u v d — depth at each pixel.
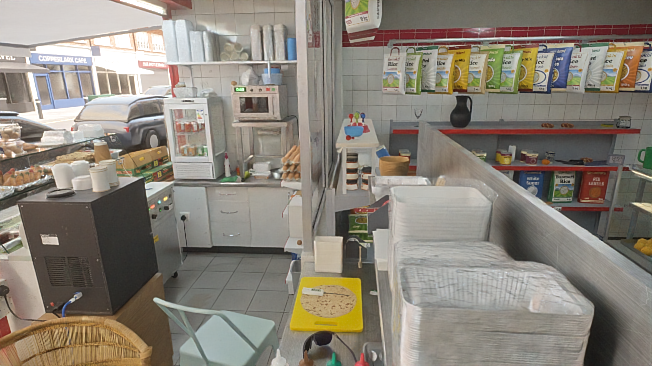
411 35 3.591
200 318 2.875
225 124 3.977
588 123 3.662
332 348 1.265
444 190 0.753
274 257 3.833
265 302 3.069
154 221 3.022
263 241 3.816
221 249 3.936
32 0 3.337
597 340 0.412
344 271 1.763
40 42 5.261
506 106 3.703
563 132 3.400
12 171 2.426
